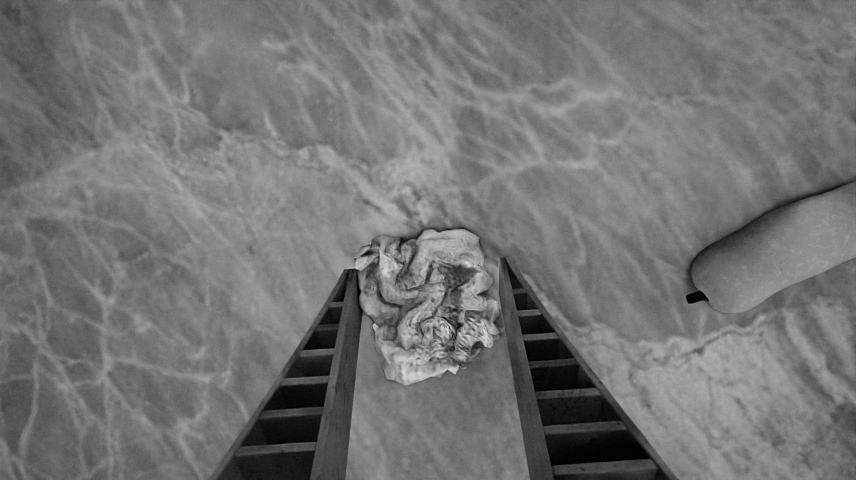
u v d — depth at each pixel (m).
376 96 0.214
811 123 0.210
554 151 0.214
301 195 0.217
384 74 0.214
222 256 0.220
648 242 0.214
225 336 0.222
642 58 0.211
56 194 0.220
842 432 0.216
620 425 0.133
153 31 0.215
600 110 0.212
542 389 0.155
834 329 0.214
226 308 0.221
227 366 0.222
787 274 0.190
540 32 0.211
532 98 0.213
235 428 0.224
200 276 0.220
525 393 0.145
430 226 0.217
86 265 0.222
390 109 0.214
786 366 0.216
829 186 0.211
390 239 0.203
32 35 0.217
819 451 0.217
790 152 0.211
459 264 0.201
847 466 0.217
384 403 0.221
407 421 0.221
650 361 0.217
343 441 0.154
